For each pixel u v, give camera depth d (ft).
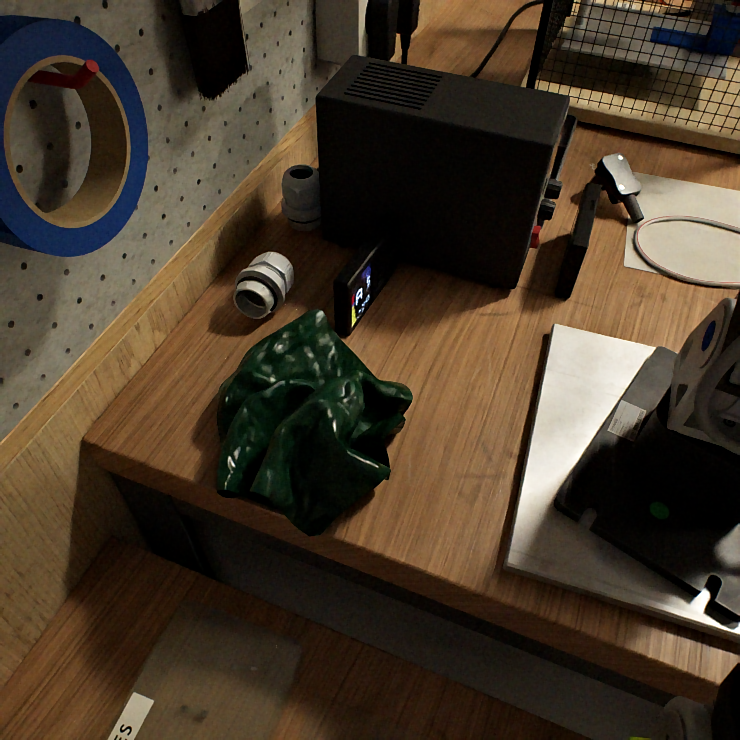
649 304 1.890
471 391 1.667
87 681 1.565
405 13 2.228
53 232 1.057
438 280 1.939
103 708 1.527
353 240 1.968
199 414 1.602
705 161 2.392
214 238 1.856
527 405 1.641
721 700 0.722
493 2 3.317
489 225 1.750
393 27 2.083
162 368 1.696
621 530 1.350
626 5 3.129
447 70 2.819
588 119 2.506
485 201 1.700
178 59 1.473
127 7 1.279
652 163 2.376
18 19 0.949
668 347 1.781
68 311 1.382
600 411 1.587
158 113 1.464
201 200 1.739
